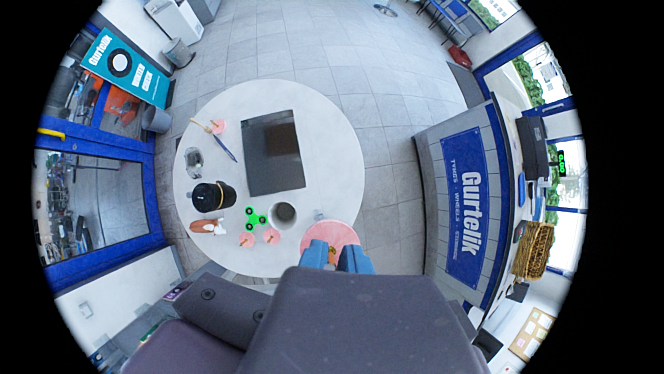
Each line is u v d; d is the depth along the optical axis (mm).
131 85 568
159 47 729
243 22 1138
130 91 580
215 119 434
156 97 944
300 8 1158
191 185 434
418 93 1211
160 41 697
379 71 1196
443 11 761
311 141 445
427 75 1216
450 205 843
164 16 459
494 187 458
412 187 1214
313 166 446
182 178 432
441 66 1225
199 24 959
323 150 446
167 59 939
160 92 987
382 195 1205
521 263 244
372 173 1201
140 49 490
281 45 1162
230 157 438
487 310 326
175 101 1131
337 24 1176
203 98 1145
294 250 446
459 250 739
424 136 1006
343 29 1179
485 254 500
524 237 275
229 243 440
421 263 1229
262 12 1143
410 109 1209
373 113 1197
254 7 1135
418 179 1216
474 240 608
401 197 1211
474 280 545
